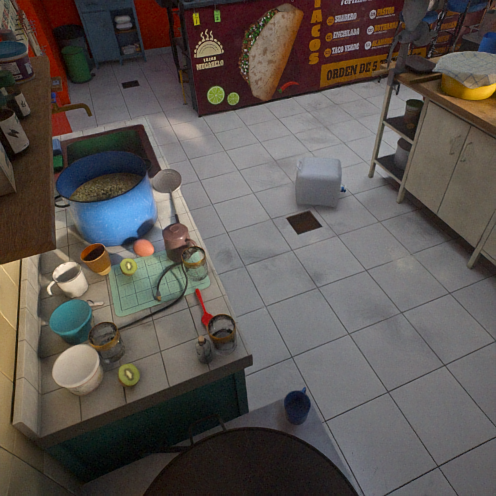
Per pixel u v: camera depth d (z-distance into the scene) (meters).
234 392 1.178
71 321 1.040
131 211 1.288
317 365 1.923
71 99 4.325
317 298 2.218
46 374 1.014
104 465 1.158
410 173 2.585
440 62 2.099
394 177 2.762
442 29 4.312
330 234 2.598
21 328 1.002
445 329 2.046
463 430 1.682
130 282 1.227
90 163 1.417
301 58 3.886
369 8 3.817
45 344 1.079
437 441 1.653
